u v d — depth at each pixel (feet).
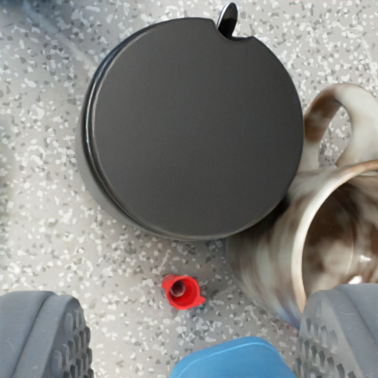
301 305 0.683
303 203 0.708
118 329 0.946
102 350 0.940
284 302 0.735
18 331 0.230
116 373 0.945
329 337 0.245
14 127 0.911
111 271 0.944
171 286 0.901
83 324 0.301
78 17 0.935
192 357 0.952
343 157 0.756
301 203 0.714
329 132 1.034
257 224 0.830
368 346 0.222
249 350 0.934
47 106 0.923
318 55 1.031
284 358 1.012
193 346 0.974
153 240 0.960
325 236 1.006
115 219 0.946
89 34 0.939
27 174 0.915
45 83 0.922
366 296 0.253
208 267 0.981
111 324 0.943
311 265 1.000
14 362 0.212
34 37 0.919
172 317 0.967
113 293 0.944
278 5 1.014
